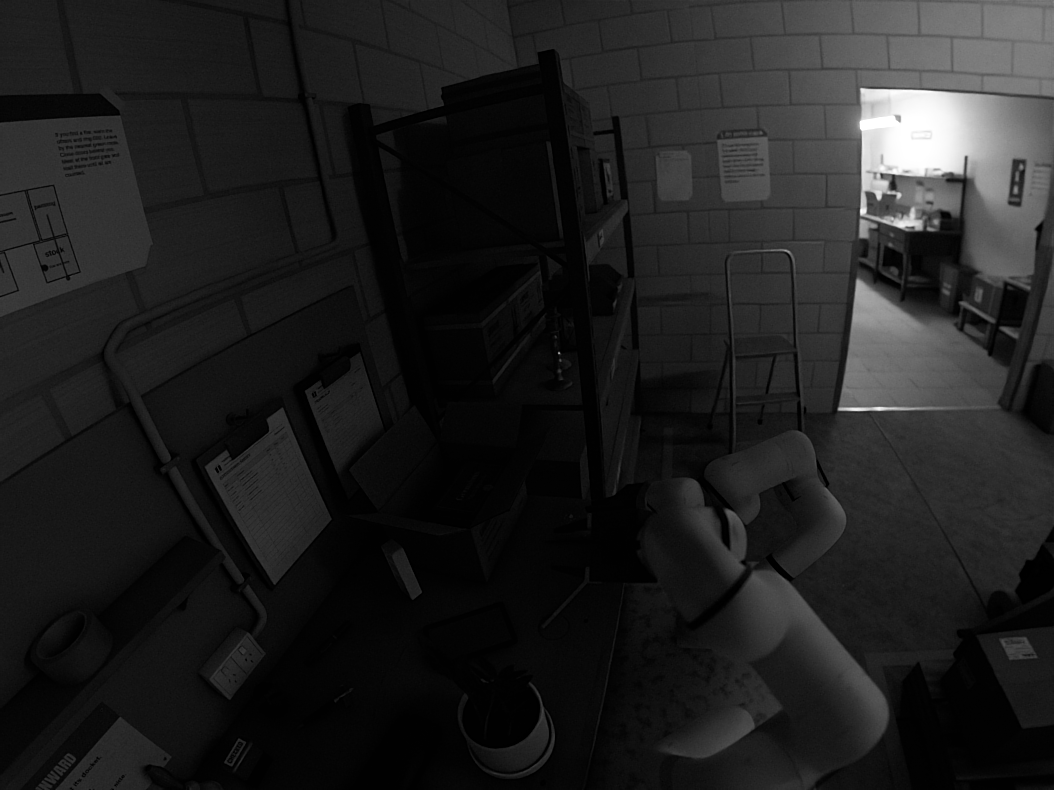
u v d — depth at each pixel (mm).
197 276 705
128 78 522
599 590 885
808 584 1649
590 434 1246
